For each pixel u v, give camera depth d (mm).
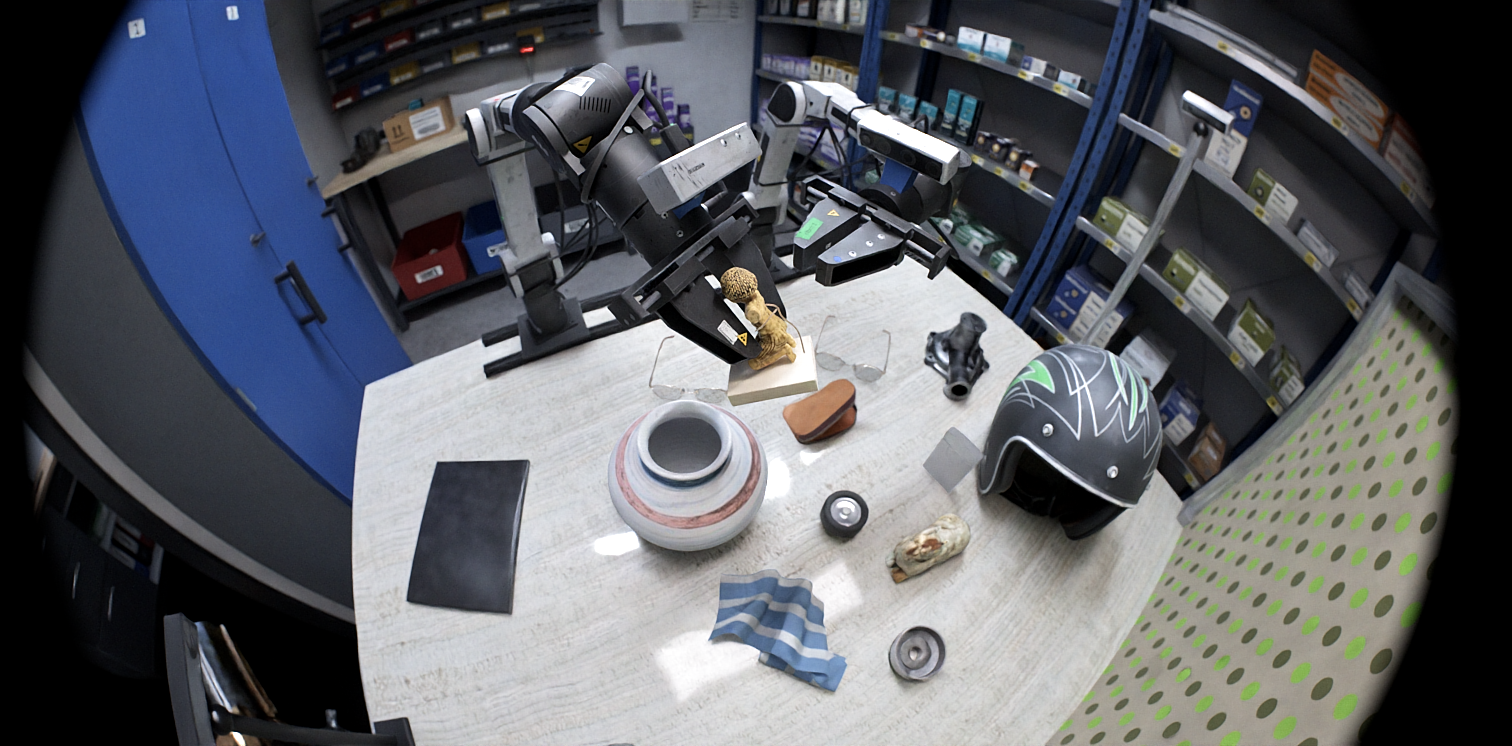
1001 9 1119
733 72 2226
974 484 574
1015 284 1345
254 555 490
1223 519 358
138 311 153
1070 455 375
